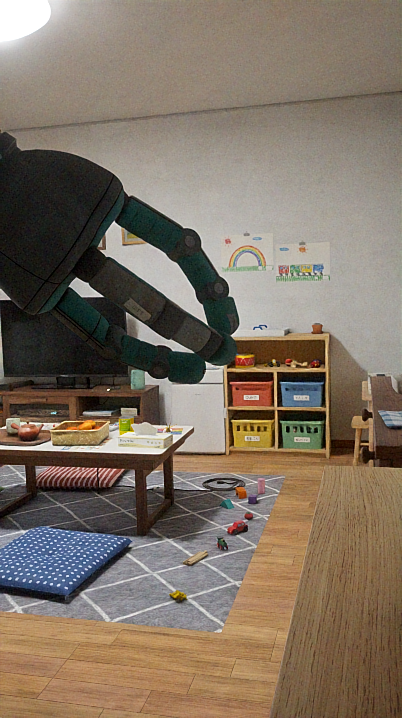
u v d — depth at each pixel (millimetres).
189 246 405
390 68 3909
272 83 4124
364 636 498
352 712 409
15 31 2886
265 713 1790
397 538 689
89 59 3605
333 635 500
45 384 5013
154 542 3027
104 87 4101
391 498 819
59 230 331
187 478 4050
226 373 4533
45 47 3412
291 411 4757
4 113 4610
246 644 2141
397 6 3044
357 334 4608
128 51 3504
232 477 4041
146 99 4382
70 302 398
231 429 4685
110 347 415
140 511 3103
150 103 4477
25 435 3280
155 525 3248
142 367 424
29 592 2554
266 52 3582
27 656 2110
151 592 2522
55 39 3310
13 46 3385
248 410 4833
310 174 4568
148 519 3227
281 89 4254
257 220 4690
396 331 4543
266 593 2496
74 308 400
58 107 4504
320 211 4579
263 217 4677
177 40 3373
